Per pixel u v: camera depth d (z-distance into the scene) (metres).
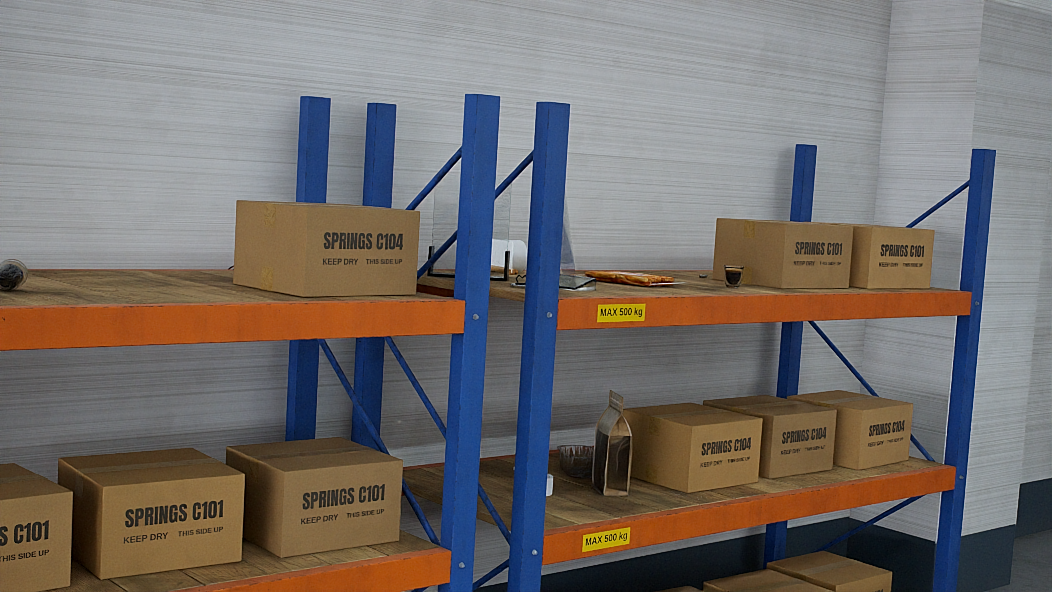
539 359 3.318
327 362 3.936
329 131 3.857
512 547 3.378
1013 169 5.438
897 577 5.505
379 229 3.110
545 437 3.359
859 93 5.417
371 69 3.925
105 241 3.465
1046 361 6.598
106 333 2.595
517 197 4.331
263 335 2.816
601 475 3.871
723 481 4.047
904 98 5.452
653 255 4.759
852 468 4.441
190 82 3.568
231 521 2.990
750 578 4.514
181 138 3.569
